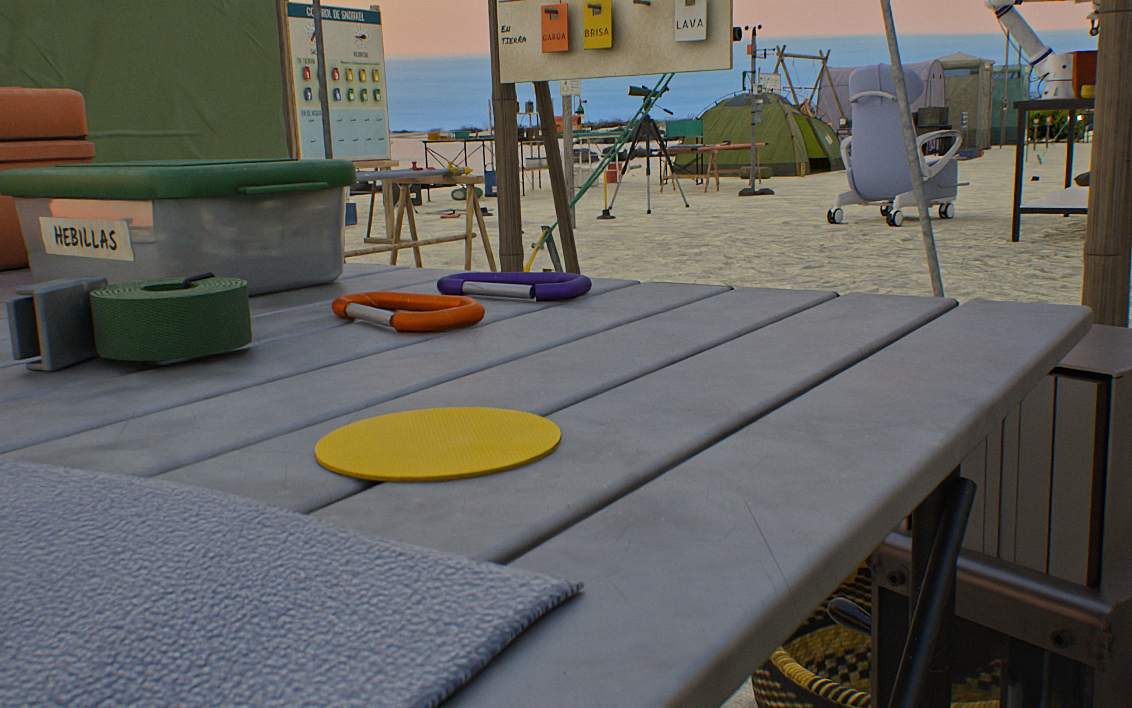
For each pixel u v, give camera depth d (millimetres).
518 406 361
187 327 435
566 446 313
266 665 187
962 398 354
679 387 379
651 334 478
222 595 217
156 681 183
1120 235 1624
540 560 232
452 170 4769
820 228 8215
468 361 435
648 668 184
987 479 648
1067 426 601
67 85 2899
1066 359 605
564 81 8550
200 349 439
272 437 342
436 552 232
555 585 214
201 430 345
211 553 238
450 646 190
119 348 435
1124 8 1547
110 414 367
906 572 680
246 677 183
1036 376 411
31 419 364
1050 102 6653
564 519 260
